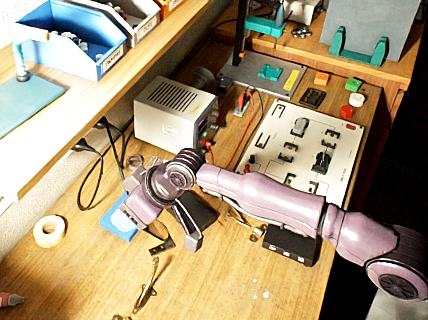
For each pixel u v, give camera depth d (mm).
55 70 852
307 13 1833
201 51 1803
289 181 1284
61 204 1234
